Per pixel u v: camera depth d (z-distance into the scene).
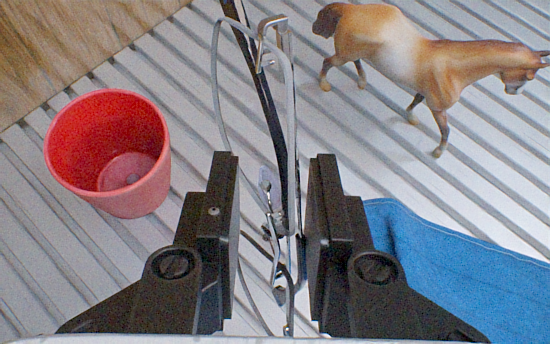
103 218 0.471
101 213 0.485
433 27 0.585
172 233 0.476
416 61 0.417
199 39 0.577
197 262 0.098
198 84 0.543
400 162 0.501
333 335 0.108
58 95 0.535
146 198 0.419
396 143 0.511
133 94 0.421
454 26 0.586
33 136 0.525
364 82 0.530
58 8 0.464
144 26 0.568
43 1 0.446
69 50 0.508
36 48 0.475
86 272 0.446
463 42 0.395
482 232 0.468
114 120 0.452
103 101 0.429
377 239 0.460
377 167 0.498
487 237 0.466
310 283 0.124
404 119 0.525
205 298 0.101
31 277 0.456
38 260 0.451
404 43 0.417
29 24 0.452
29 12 0.443
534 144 0.512
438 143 0.525
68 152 0.428
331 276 0.103
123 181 0.479
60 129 0.414
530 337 0.421
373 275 0.098
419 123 0.526
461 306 0.428
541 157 0.513
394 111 0.544
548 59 0.568
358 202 0.127
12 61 0.465
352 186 0.488
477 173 0.498
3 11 0.424
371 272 0.099
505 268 0.449
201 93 0.538
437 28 0.584
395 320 0.087
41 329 0.423
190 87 0.541
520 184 0.491
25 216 0.483
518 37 0.579
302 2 0.601
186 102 0.532
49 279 0.443
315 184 0.122
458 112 0.530
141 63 0.556
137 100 0.424
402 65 0.423
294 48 0.568
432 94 0.428
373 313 0.088
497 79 0.550
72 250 0.455
